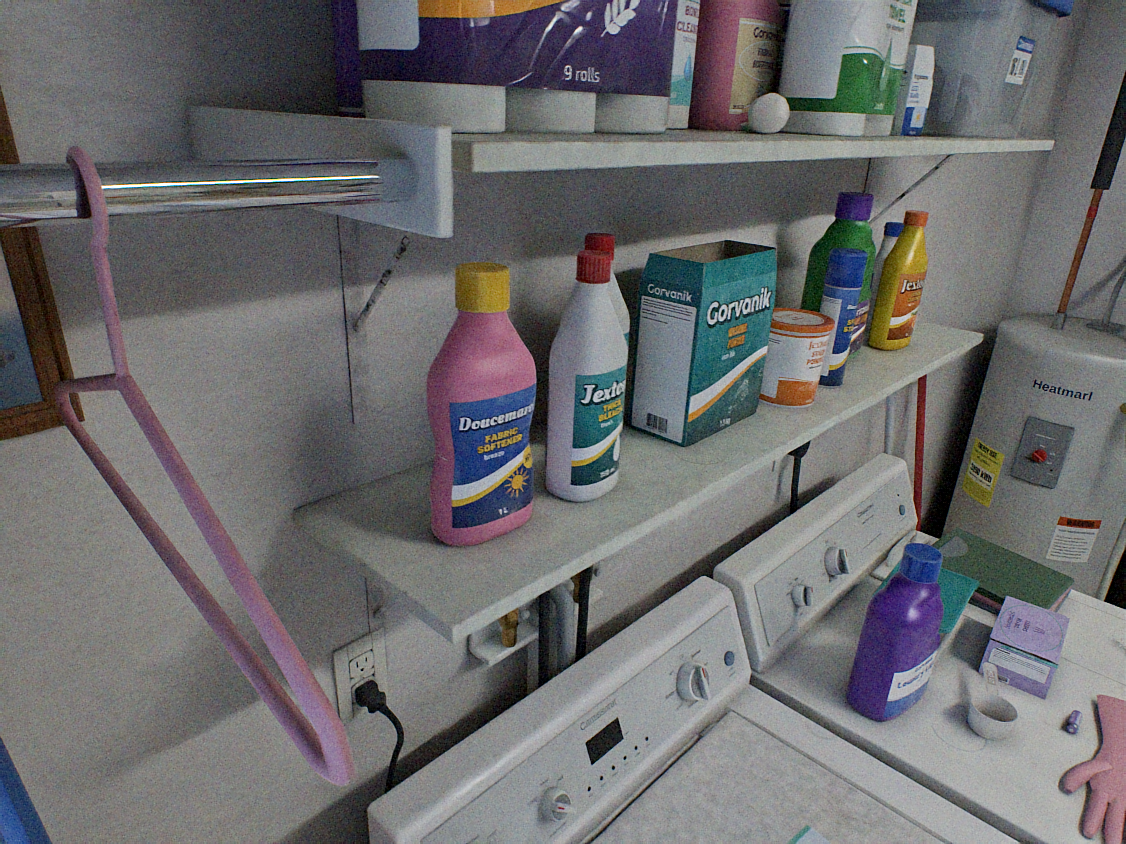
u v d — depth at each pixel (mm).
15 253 542
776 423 1067
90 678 692
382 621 933
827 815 1057
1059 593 1512
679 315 924
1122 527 2088
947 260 2085
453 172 813
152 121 593
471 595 667
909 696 1233
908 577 1180
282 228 695
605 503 832
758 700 1267
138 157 594
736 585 1307
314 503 806
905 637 1161
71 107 553
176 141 610
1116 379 2107
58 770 697
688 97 948
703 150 626
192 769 802
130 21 563
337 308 761
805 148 746
